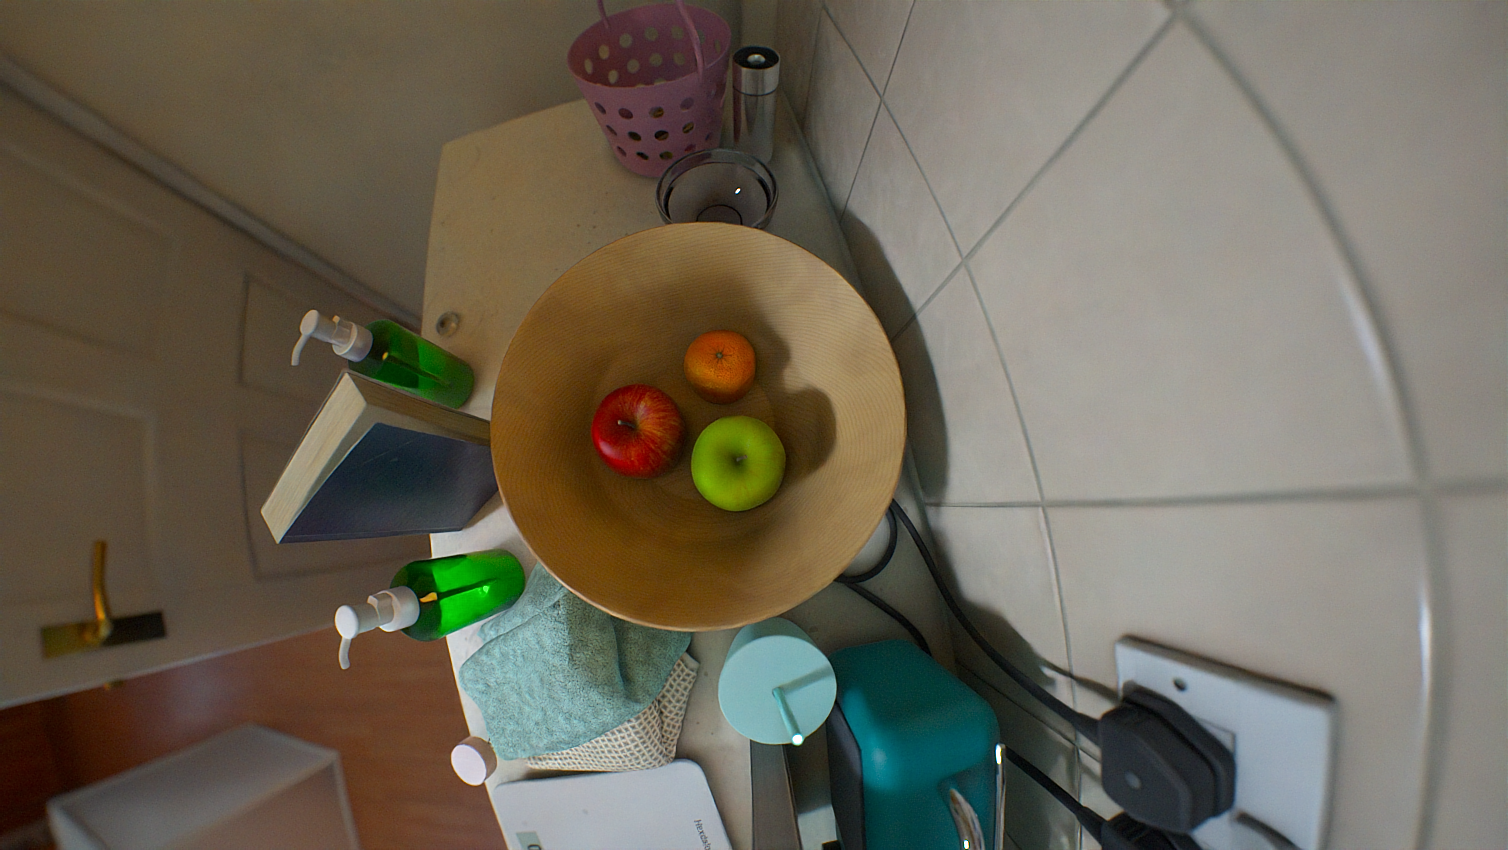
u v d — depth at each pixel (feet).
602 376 1.071
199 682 3.458
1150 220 0.315
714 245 0.945
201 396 1.382
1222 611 0.295
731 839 0.939
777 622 0.885
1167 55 0.222
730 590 0.840
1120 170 0.328
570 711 0.777
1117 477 0.443
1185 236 0.282
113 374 0.913
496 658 0.857
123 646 0.726
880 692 0.696
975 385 0.750
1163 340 0.341
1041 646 0.638
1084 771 0.506
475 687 0.862
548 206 1.282
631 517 1.013
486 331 1.198
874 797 0.550
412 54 1.359
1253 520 0.261
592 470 1.023
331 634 3.723
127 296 0.995
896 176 0.820
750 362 1.012
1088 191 0.381
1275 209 0.190
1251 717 0.232
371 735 3.517
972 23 0.435
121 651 0.712
